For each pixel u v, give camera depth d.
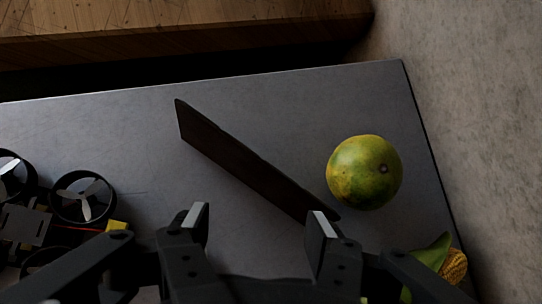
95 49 0.347
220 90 0.326
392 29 0.390
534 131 0.261
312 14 0.389
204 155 0.311
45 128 0.283
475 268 0.353
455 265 0.293
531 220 0.281
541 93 0.250
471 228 0.345
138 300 0.279
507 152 0.287
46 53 0.335
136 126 0.301
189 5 0.354
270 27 0.384
